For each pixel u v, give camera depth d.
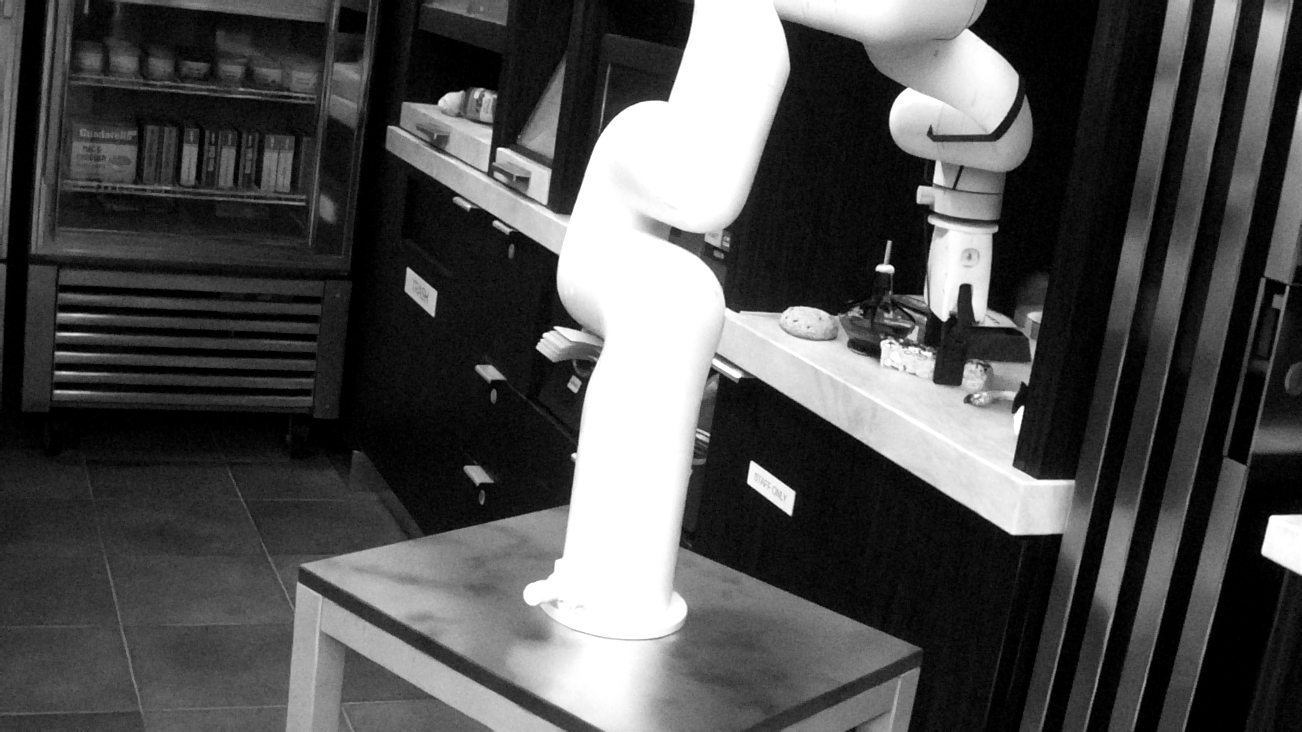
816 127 1.899
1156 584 1.263
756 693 1.225
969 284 1.660
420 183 3.247
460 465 2.873
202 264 3.464
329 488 3.533
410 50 3.293
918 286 2.020
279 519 3.298
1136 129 1.337
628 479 1.273
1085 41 2.029
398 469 3.247
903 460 1.550
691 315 1.241
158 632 2.680
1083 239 1.347
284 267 3.544
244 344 3.490
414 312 3.178
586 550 1.296
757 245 1.908
